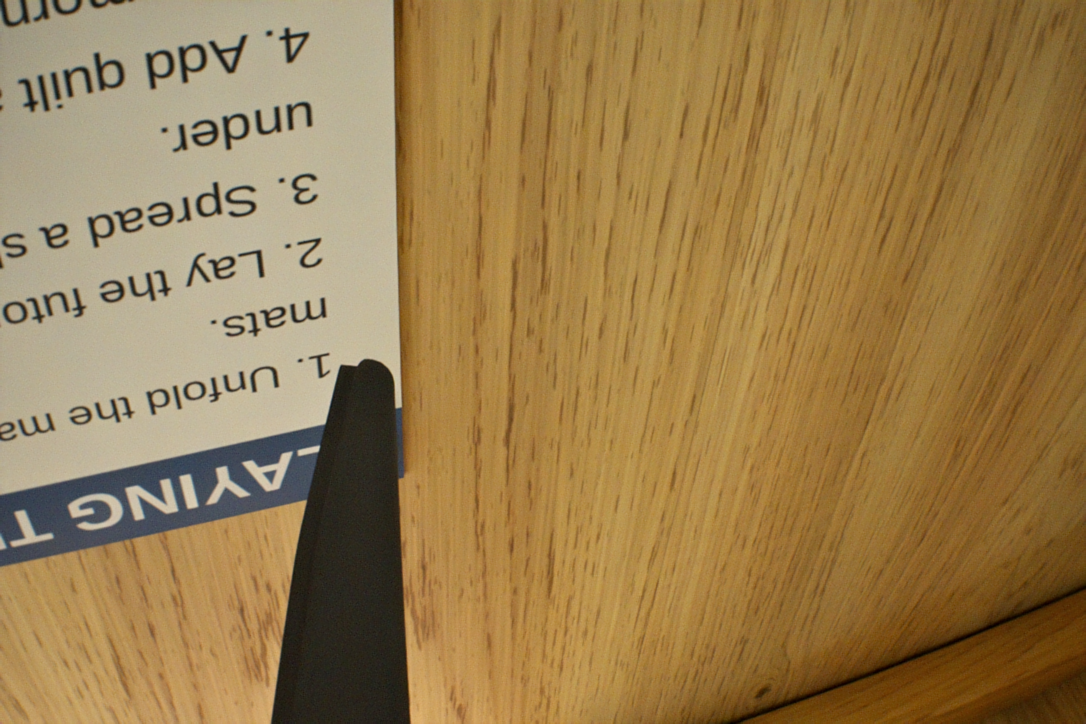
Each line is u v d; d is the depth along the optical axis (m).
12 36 0.211
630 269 0.317
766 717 0.562
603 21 0.258
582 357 0.335
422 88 0.255
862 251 0.345
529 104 0.268
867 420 0.411
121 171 0.242
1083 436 0.487
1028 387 0.438
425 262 0.291
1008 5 0.294
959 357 0.404
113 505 0.311
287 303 0.284
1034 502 0.515
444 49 0.250
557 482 0.373
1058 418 0.466
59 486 0.299
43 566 0.320
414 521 0.362
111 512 0.313
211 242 0.263
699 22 0.267
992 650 0.591
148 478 0.309
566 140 0.279
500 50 0.255
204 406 0.298
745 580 0.463
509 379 0.331
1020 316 0.400
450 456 0.346
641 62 0.270
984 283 0.378
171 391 0.290
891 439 0.426
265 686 0.402
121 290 0.263
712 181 0.304
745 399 0.376
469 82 0.258
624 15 0.259
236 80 0.237
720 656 0.505
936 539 0.501
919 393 0.411
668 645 0.480
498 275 0.302
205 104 0.238
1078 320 0.417
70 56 0.219
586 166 0.287
